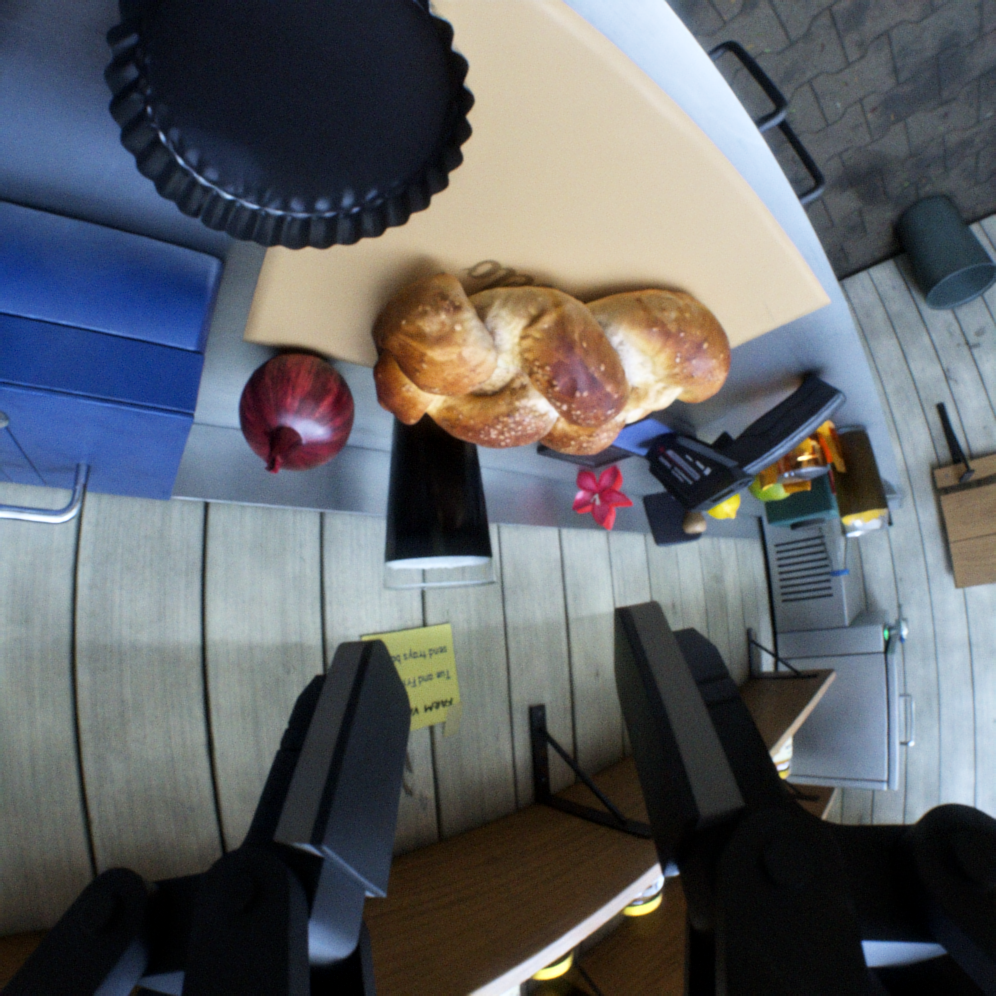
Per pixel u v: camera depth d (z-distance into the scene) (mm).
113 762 252
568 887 301
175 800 273
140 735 272
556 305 198
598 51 102
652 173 152
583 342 199
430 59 103
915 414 1099
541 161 148
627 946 469
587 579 635
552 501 615
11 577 236
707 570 891
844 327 253
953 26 433
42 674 236
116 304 140
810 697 696
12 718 212
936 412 1040
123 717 268
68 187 116
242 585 358
